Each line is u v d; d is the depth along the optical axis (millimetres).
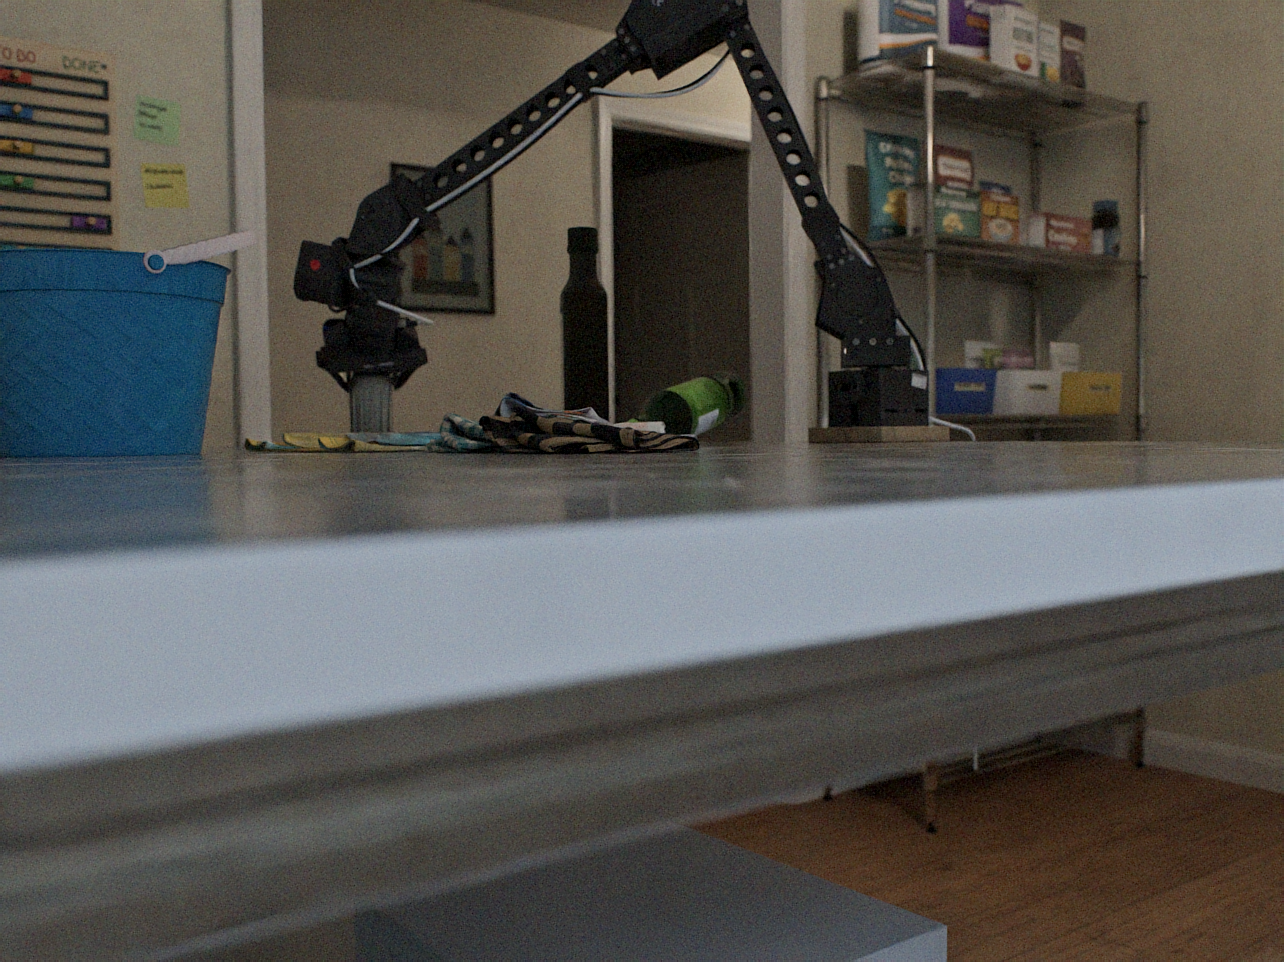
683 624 235
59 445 1071
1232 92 3236
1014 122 3632
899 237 2921
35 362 1058
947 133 3453
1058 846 2799
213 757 192
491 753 223
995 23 3131
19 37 2041
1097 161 3551
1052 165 3667
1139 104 3372
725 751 257
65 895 180
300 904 201
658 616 231
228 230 2257
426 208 1467
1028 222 3272
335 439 1168
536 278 4264
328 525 223
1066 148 3629
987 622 306
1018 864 2687
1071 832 2894
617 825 239
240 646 184
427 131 4003
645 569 229
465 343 4105
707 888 1254
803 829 2942
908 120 3355
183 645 179
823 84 3095
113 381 1075
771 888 1252
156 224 2181
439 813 217
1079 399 3270
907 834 2896
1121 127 3489
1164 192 3394
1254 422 3220
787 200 3084
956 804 3122
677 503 278
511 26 4181
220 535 203
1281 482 375
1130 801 3127
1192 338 3345
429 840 214
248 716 185
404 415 3978
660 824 245
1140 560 328
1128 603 343
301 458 877
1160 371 3421
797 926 1155
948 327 3474
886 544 268
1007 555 294
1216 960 2189
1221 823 2944
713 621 239
